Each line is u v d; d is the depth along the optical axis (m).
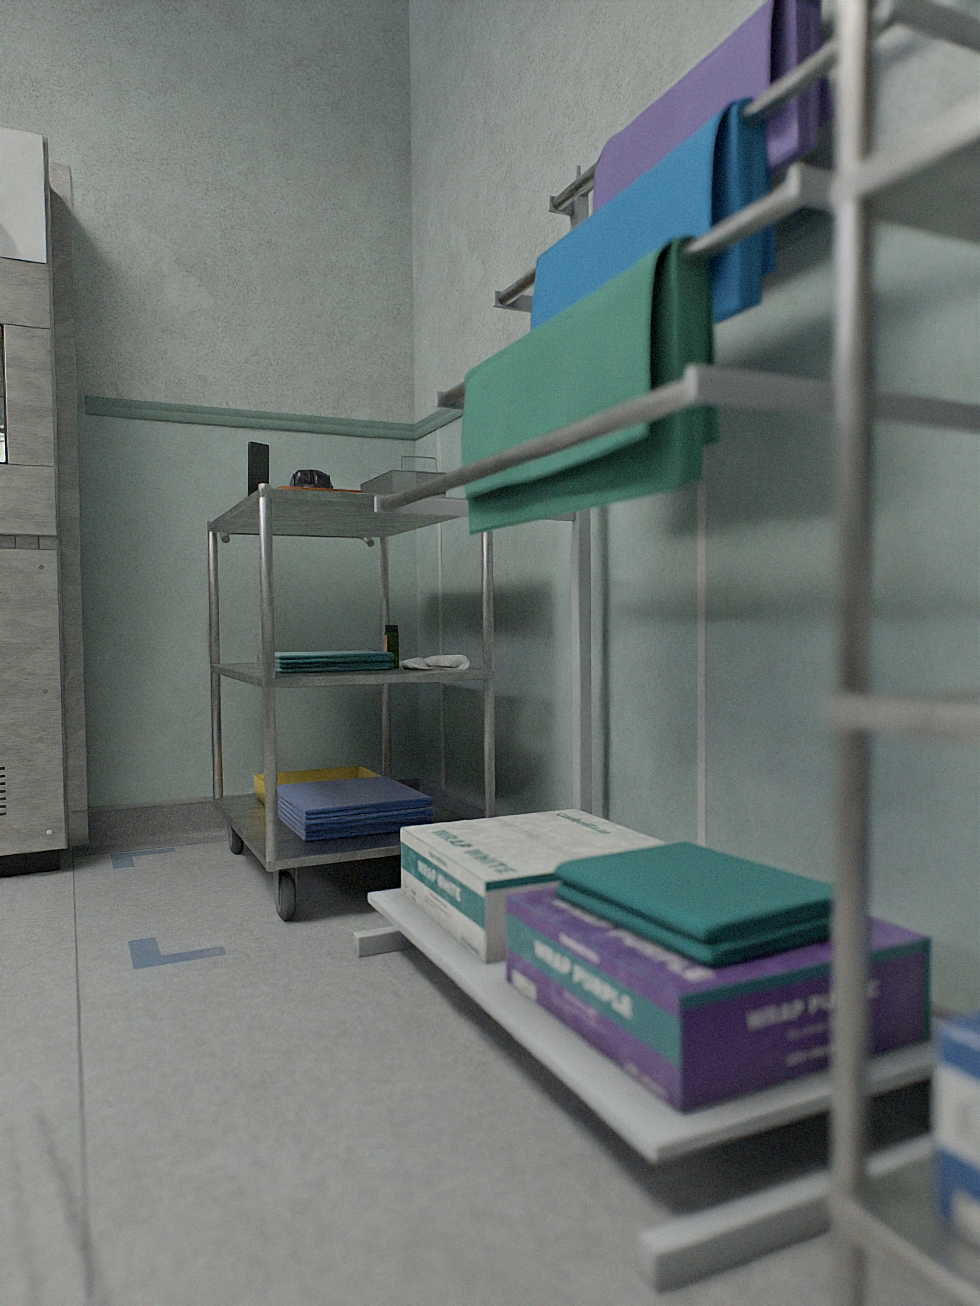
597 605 1.903
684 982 0.932
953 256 1.129
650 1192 0.971
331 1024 1.383
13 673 2.156
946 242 1.137
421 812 2.035
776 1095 0.940
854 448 0.647
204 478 2.590
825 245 1.316
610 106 1.811
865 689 0.654
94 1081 1.218
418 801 2.037
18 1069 1.253
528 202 2.133
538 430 1.308
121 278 2.482
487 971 1.279
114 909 1.951
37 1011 1.440
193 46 2.541
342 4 2.714
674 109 1.387
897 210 0.653
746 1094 0.942
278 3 2.635
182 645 2.579
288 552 2.698
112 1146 1.066
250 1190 0.981
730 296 1.133
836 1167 0.675
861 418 0.645
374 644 2.819
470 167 2.423
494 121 2.285
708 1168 1.012
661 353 1.058
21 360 2.121
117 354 2.484
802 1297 0.819
